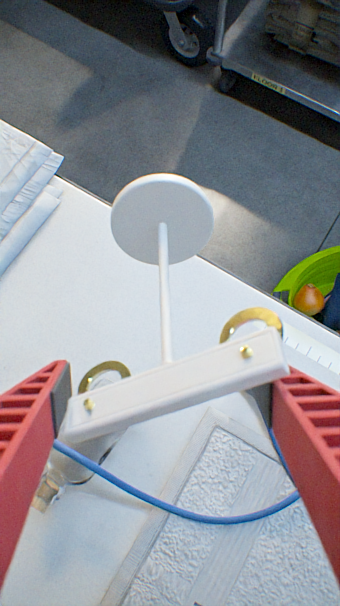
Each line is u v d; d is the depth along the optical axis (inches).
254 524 13.85
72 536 13.88
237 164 59.50
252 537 13.74
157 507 13.99
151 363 15.52
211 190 58.30
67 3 67.96
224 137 60.77
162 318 6.67
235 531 13.78
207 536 13.76
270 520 13.88
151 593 13.26
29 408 5.13
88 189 58.25
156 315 16.04
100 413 6.02
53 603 13.33
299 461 4.67
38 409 5.10
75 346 15.69
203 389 5.50
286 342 15.75
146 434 14.81
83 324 15.93
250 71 55.85
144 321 15.97
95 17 67.12
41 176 17.51
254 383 5.41
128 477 14.41
